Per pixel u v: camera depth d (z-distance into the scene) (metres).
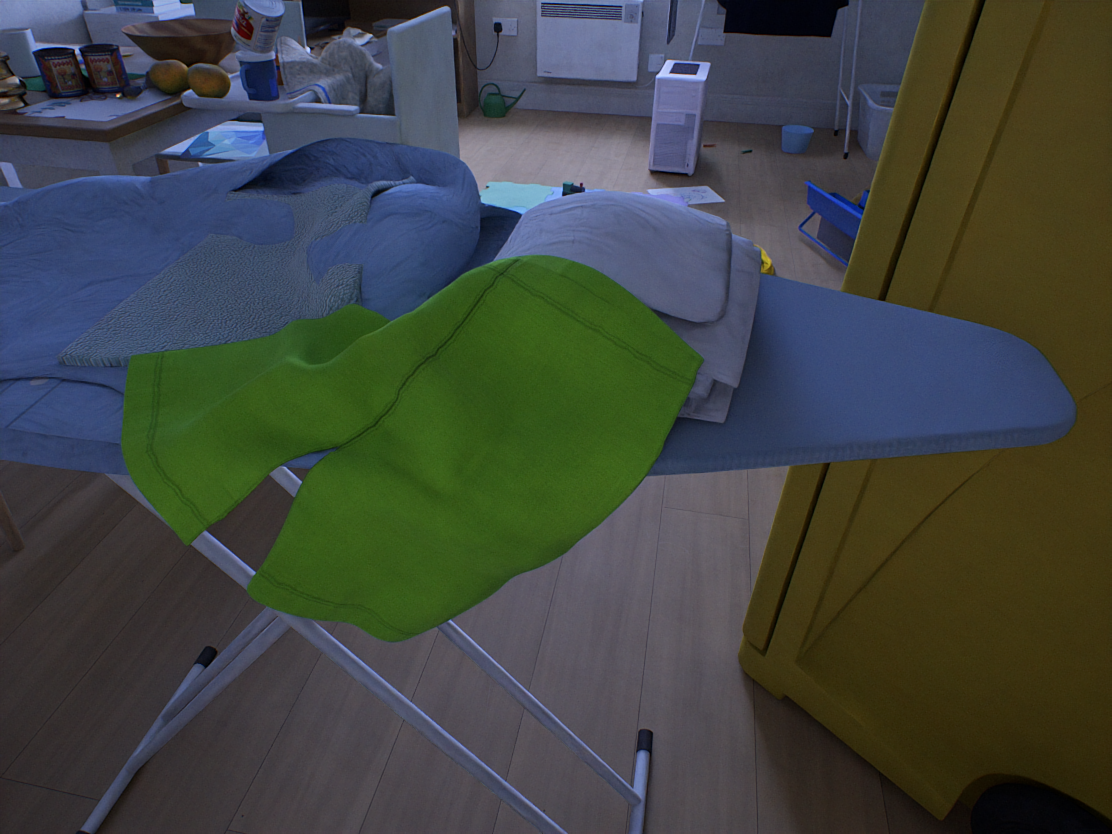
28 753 1.140
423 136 1.541
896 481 0.903
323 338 0.490
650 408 0.436
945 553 0.910
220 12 2.293
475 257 0.646
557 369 0.449
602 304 0.451
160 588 1.409
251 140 2.294
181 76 1.543
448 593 0.446
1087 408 0.724
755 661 1.229
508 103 4.492
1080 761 0.879
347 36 3.795
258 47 1.419
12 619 1.345
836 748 1.165
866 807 1.090
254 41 1.406
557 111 4.446
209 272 0.587
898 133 0.728
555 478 0.420
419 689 1.240
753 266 0.534
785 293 0.603
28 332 0.514
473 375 0.442
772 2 3.396
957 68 0.675
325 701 1.219
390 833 1.051
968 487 0.853
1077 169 0.640
